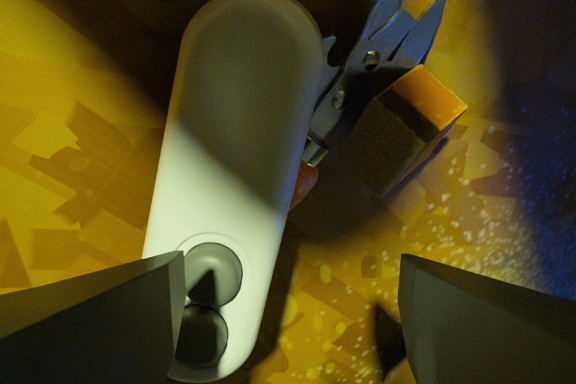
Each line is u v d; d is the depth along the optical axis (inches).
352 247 10.12
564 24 9.24
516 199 11.10
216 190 6.49
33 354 2.78
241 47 6.08
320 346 11.24
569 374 2.61
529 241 11.98
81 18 6.54
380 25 7.43
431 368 4.19
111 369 3.61
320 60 6.21
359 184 9.41
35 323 2.78
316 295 10.43
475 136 9.81
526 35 9.07
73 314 3.11
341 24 7.78
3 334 2.60
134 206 8.07
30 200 7.45
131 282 3.80
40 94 6.81
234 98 6.22
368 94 7.94
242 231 6.59
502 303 3.27
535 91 9.78
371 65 7.62
